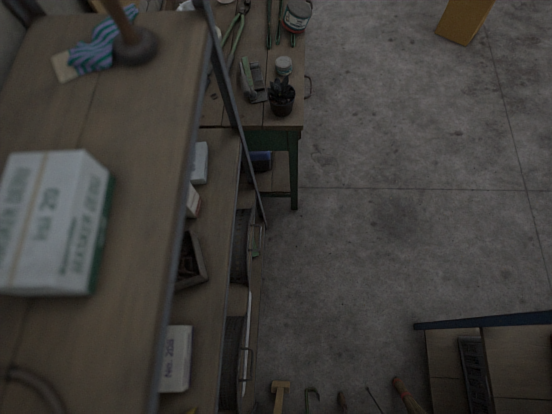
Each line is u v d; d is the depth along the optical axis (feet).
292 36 4.183
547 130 6.587
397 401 5.067
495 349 3.362
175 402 2.470
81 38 2.075
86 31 2.095
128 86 1.901
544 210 5.998
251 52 4.129
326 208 6.294
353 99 7.169
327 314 5.600
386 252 5.914
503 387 3.236
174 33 2.033
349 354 5.353
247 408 4.764
